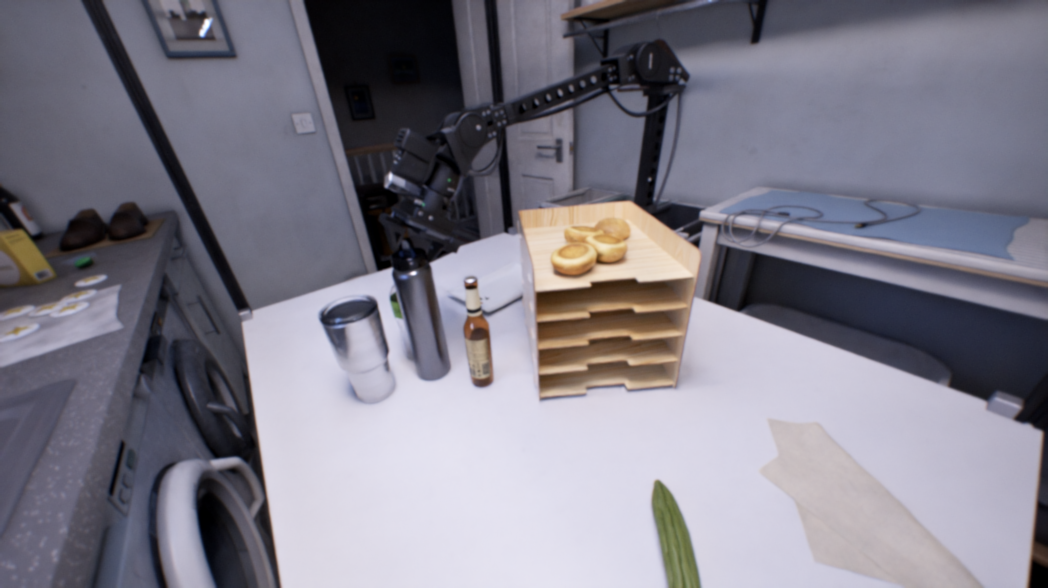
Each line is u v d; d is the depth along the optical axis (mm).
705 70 1336
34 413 458
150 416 737
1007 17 813
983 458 505
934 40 906
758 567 414
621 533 458
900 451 525
